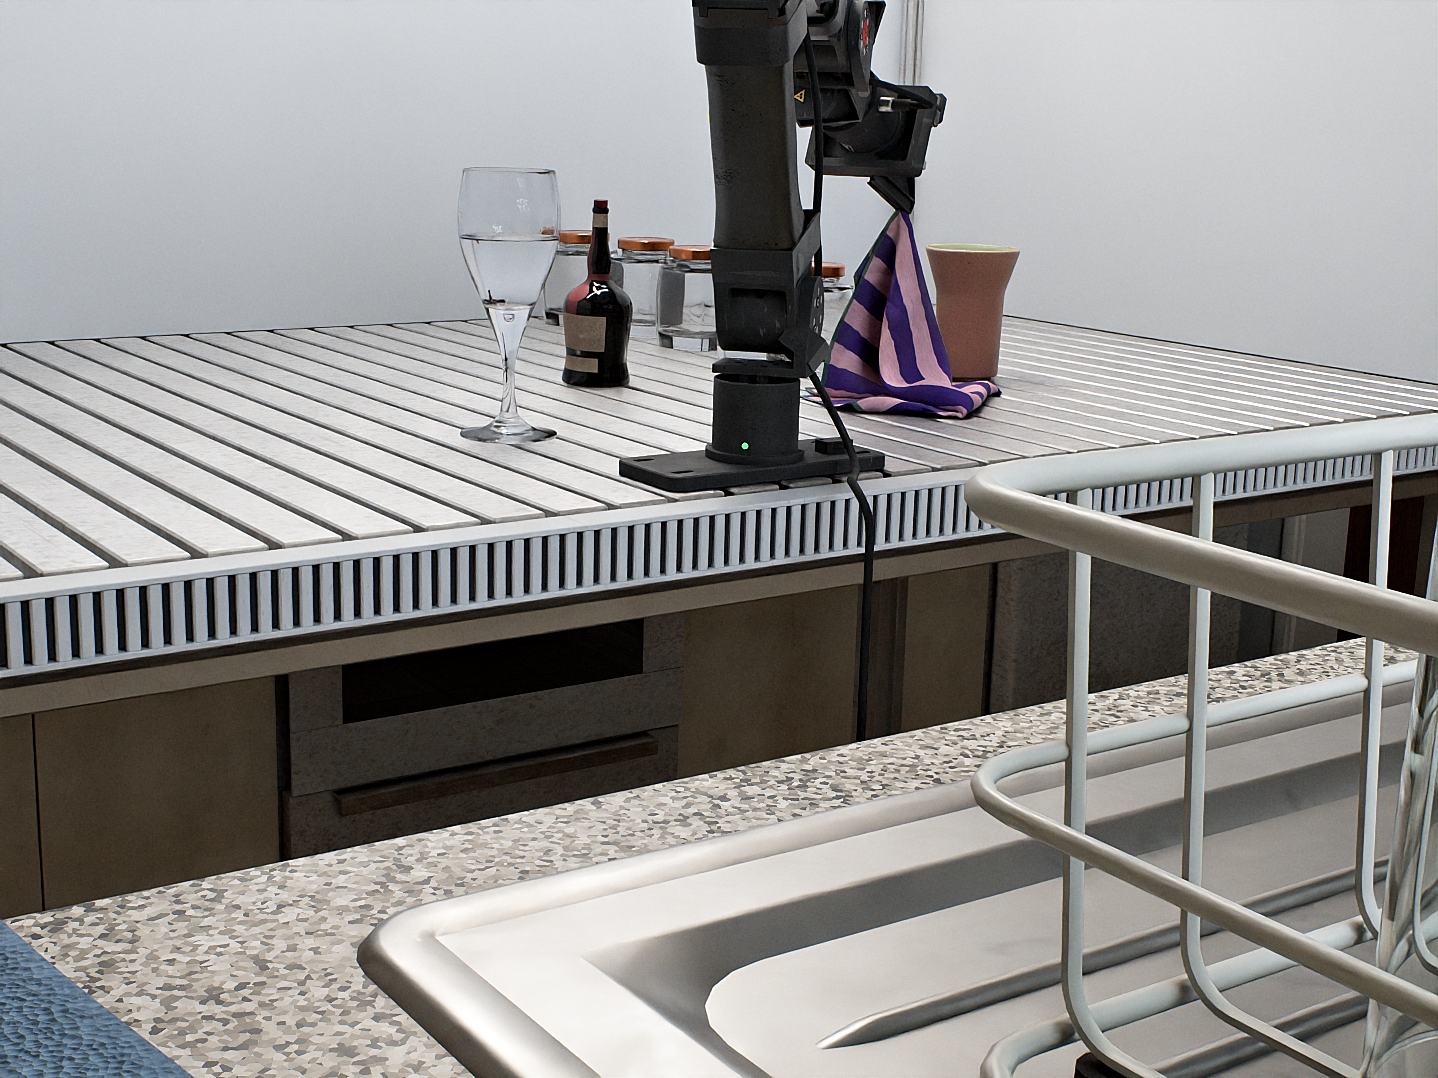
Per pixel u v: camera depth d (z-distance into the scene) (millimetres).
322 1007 386
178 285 1980
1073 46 2238
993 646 3127
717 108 1253
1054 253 2299
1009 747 551
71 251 1911
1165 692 607
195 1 1932
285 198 2027
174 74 1934
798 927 431
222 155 1979
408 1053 368
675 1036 373
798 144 2394
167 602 1055
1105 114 2209
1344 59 1939
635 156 2263
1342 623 241
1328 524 3463
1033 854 473
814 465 1350
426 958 399
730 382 1330
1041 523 283
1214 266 2104
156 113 1932
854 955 425
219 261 2000
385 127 2075
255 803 2452
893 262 1689
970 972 418
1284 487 1585
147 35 1911
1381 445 364
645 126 2262
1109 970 421
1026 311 2349
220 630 1073
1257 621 3539
